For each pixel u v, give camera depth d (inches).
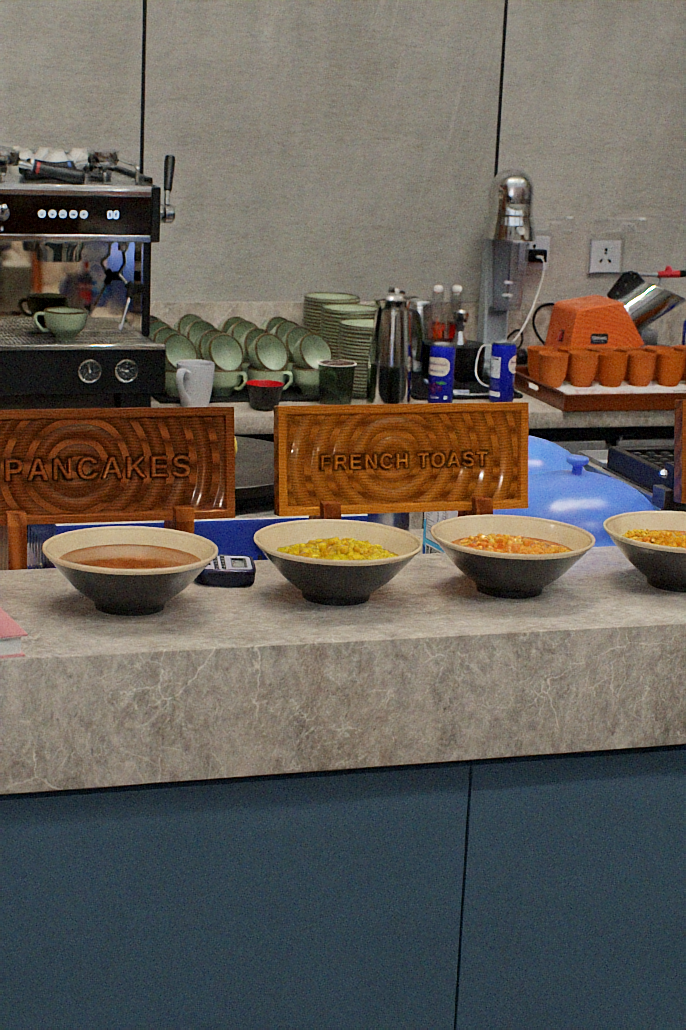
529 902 98.89
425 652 92.53
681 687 97.23
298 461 106.13
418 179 199.02
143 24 187.20
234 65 190.68
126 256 175.60
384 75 195.41
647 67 203.64
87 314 175.77
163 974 93.68
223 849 93.08
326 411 106.27
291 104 193.27
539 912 99.21
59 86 186.14
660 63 203.97
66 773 88.53
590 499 116.64
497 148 200.85
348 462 107.13
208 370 174.25
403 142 197.63
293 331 187.27
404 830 95.78
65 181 167.17
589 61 201.57
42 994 92.03
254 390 175.23
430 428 108.41
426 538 125.57
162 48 188.21
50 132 186.89
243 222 194.60
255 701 90.50
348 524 101.40
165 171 172.44
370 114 195.92
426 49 196.08
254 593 98.21
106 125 188.33
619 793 98.98
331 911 95.61
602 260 206.81
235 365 181.30
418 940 97.47
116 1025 93.56
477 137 199.86
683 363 194.82
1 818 89.36
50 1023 92.50
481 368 194.42
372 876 95.84
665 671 96.73
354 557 96.21
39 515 102.05
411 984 97.94
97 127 188.12
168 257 193.16
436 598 98.76
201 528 111.11
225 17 189.33
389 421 107.55
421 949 97.64
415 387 189.78
